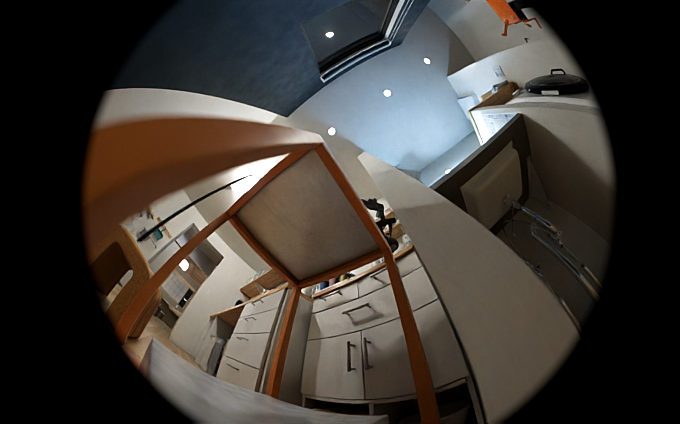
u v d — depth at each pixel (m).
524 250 0.415
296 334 0.551
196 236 0.298
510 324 0.062
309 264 0.583
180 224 1.659
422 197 0.367
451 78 1.328
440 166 1.664
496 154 0.451
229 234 2.363
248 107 0.942
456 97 1.503
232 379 0.234
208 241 2.114
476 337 0.082
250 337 0.495
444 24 0.920
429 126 1.711
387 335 0.385
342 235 0.527
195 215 2.066
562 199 0.259
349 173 1.971
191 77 0.263
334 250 0.553
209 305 1.414
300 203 0.478
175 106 0.320
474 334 0.087
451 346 0.229
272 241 0.539
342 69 1.220
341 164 1.924
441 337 0.272
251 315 0.684
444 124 1.685
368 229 0.485
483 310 0.101
